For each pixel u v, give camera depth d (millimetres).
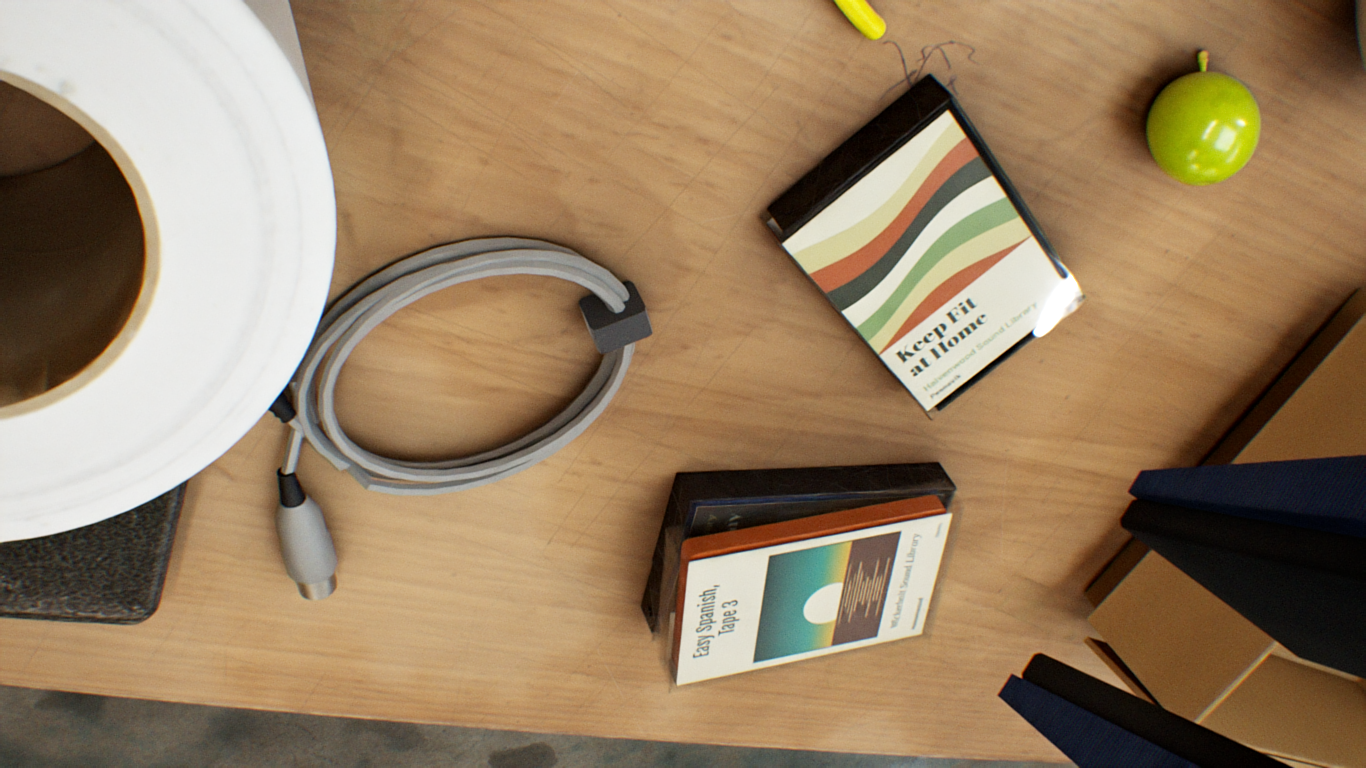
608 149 418
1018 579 611
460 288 431
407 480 471
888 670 623
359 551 484
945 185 445
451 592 510
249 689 509
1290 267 543
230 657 496
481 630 527
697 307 464
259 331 294
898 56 428
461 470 459
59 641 467
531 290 440
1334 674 756
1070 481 581
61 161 367
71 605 434
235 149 268
